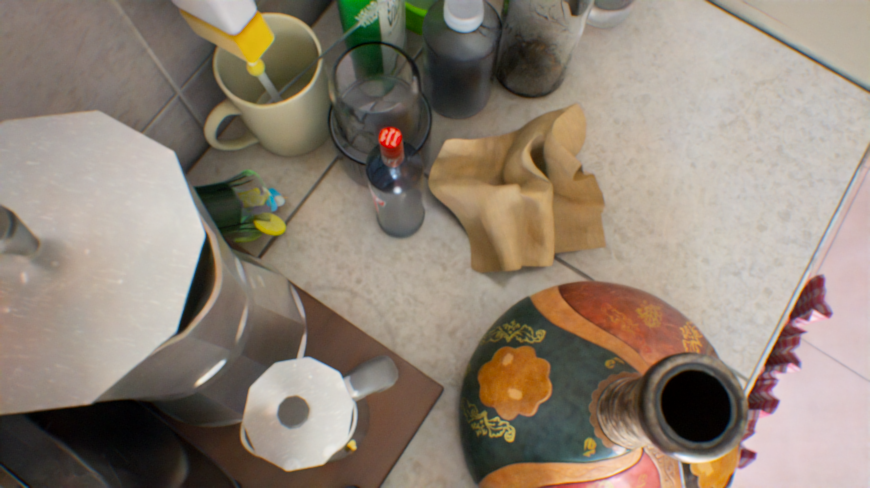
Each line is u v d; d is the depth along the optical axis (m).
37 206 0.261
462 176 0.556
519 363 0.432
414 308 0.527
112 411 0.405
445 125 0.575
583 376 0.406
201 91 0.513
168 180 0.275
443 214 0.551
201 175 0.556
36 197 0.262
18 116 0.371
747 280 0.540
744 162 0.571
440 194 0.524
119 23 0.399
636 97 0.587
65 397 0.249
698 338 0.454
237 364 0.400
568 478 0.402
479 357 0.457
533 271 0.538
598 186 0.517
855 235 1.456
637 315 0.444
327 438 0.367
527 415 0.416
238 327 0.374
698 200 0.560
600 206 0.544
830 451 1.321
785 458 1.315
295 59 0.546
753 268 0.543
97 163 0.272
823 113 0.587
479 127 0.575
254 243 0.540
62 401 0.249
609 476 0.394
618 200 0.558
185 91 0.495
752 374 0.519
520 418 0.419
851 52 0.610
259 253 0.538
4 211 0.233
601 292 0.462
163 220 0.268
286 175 0.558
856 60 0.608
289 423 0.355
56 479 0.310
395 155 0.410
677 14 0.613
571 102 0.584
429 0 0.573
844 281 1.425
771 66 0.599
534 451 0.411
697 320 0.530
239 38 0.398
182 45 0.462
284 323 0.454
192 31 0.463
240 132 0.569
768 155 0.573
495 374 0.438
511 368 0.433
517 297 0.532
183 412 0.432
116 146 0.277
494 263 0.520
